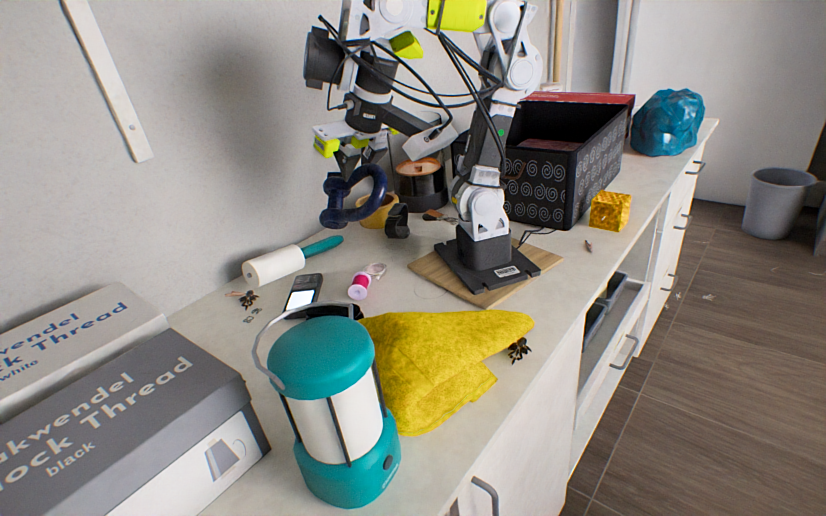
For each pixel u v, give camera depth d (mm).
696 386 1493
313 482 454
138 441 404
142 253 733
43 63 579
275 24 812
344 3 593
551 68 1741
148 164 706
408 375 547
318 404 392
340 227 734
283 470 507
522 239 866
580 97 1337
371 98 612
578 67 2803
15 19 548
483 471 587
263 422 569
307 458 447
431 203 1038
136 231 717
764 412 1385
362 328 423
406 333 592
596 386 1057
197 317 779
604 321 1246
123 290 633
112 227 689
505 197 941
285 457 522
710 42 2241
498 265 790
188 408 432
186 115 732
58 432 422
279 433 552
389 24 555
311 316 707
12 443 416
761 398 1429
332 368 379
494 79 624
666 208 1214
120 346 544
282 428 558
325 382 373
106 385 470
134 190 700
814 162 2343
